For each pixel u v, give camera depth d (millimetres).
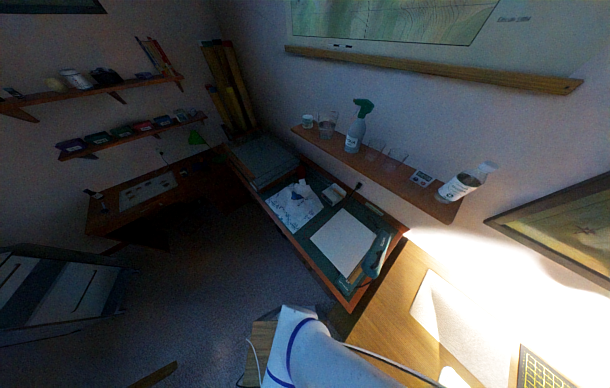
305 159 1307
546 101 324
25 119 852
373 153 698
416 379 539
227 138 1790
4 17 702
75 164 1114
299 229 913
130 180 1383
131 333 1239
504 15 304
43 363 1135
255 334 649
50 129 958
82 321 1090
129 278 1423
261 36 883
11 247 928
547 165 369
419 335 614
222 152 1663
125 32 933
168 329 1252
